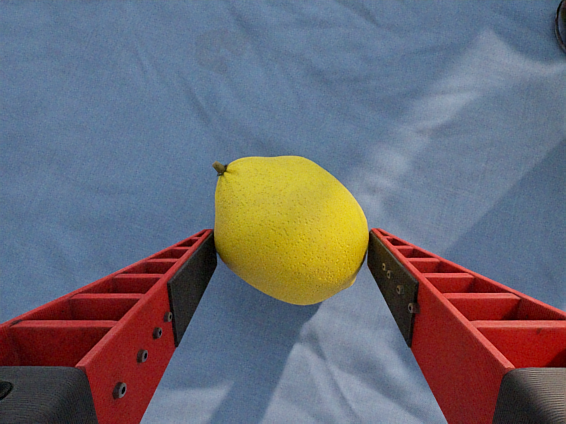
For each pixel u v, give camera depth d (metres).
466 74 0.197
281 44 0.198
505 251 0.181
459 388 0.066
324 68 0.196
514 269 0.179
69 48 0.195
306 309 0.174
